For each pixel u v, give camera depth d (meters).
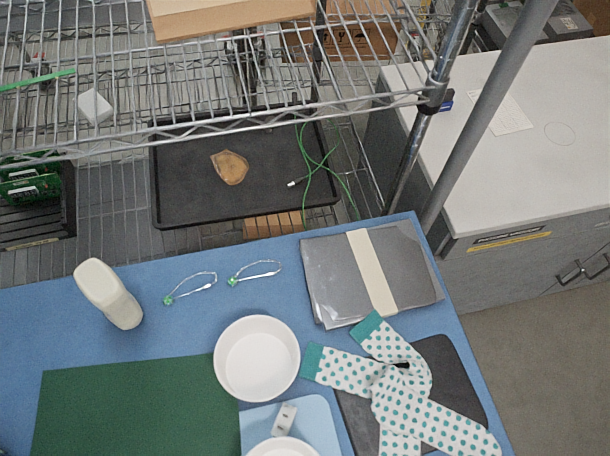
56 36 2.276
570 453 1.414
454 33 0.571
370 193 1.449
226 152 1.065
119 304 0.587
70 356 0.672
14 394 0.643
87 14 1.265
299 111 1.135
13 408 0.634
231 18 0.684
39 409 0.634
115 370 0.664
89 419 0.630
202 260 0.756
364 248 0.763
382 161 1.287
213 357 0.670
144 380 0.658
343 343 0.696
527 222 0.973
